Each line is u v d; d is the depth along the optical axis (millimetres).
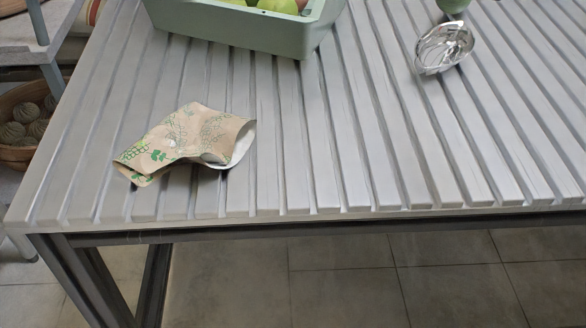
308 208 522
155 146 575
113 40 781
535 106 642
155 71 716
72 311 1205
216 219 528
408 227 572
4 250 1341
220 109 648
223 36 756
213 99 665
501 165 564
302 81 694
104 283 689
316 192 538
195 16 744
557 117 625
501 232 1359
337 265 1287
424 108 643
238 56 743
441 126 616
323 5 661
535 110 638
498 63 735
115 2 877
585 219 576
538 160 574
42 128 1386
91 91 681
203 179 555
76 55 1791
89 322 716
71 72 1840
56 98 1017
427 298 1215
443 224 571
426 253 1312
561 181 544
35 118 1466
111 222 523
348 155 580
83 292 668
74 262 596
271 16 668
